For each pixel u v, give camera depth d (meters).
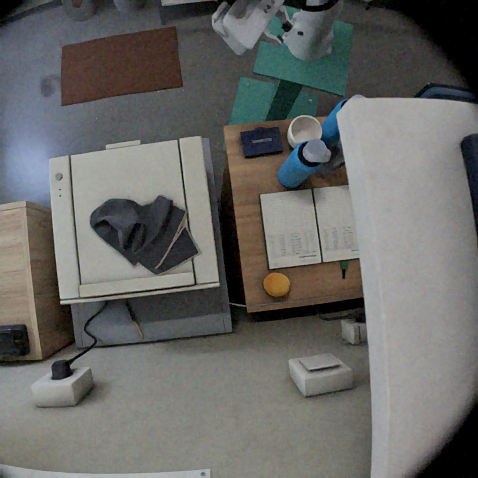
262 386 0.439
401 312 0.129
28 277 0.694
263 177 0.757
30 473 0.256
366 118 0.133
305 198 0.745
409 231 0.130
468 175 0.130
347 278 0.745
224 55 1.530
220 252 0.781
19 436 0.336
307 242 0.741
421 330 0.129
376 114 0.133
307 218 0.743
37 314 0.697
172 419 0.370
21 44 1.551
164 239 0.581
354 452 0.254
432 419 0.127
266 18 0.458
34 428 0.359
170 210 0.585
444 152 0.132
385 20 1.533
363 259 0.143
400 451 0.126
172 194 0.589
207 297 0.777
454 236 0.130
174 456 0.290
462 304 0.129
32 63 1.544
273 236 0.742
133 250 0.560
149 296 0.779
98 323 0.777
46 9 1.553
